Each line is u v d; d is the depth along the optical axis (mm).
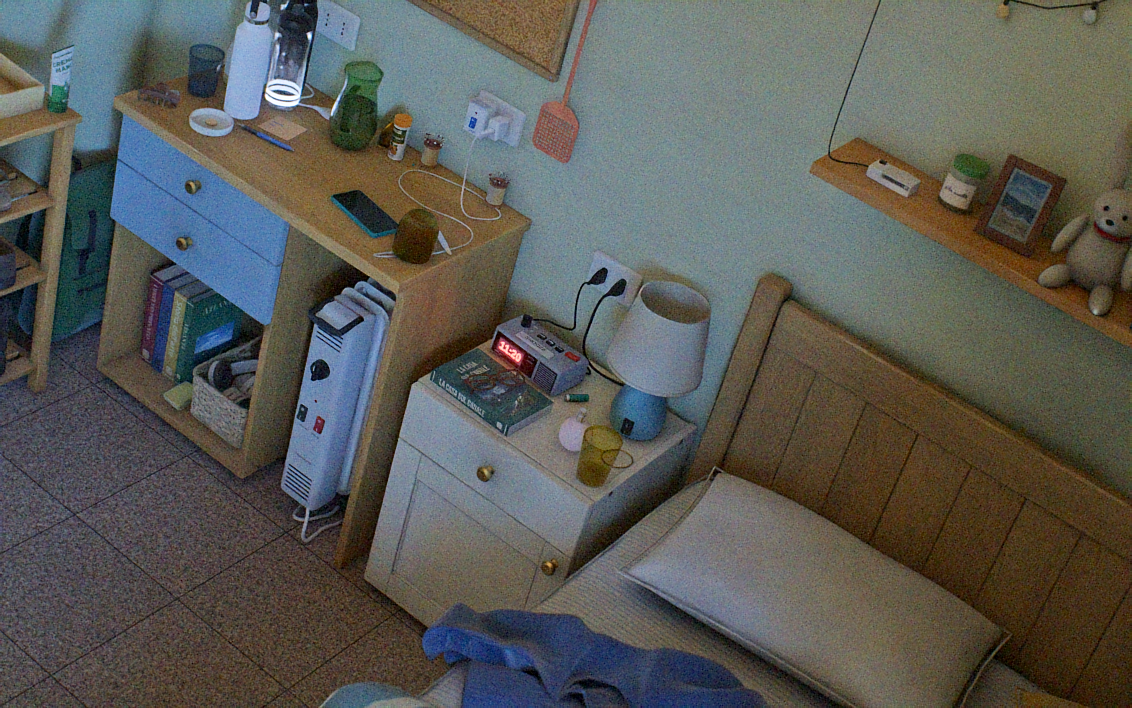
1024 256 2748
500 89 3430
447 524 3320
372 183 3442
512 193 3491
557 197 3424
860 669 2770
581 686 2694
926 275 2983
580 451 3204
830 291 3109
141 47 4012
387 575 3461
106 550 3442
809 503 3222
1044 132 2779
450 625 2671
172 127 3435
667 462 3317
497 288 3509
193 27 3915
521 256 3527
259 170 3376
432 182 3505
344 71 3672
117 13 3890
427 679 3359
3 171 3480
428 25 3493
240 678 3244
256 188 3316
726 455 3307
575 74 3308
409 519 3381
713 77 3123
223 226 3438
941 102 2871
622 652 2736
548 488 3122
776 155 3092
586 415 3177
